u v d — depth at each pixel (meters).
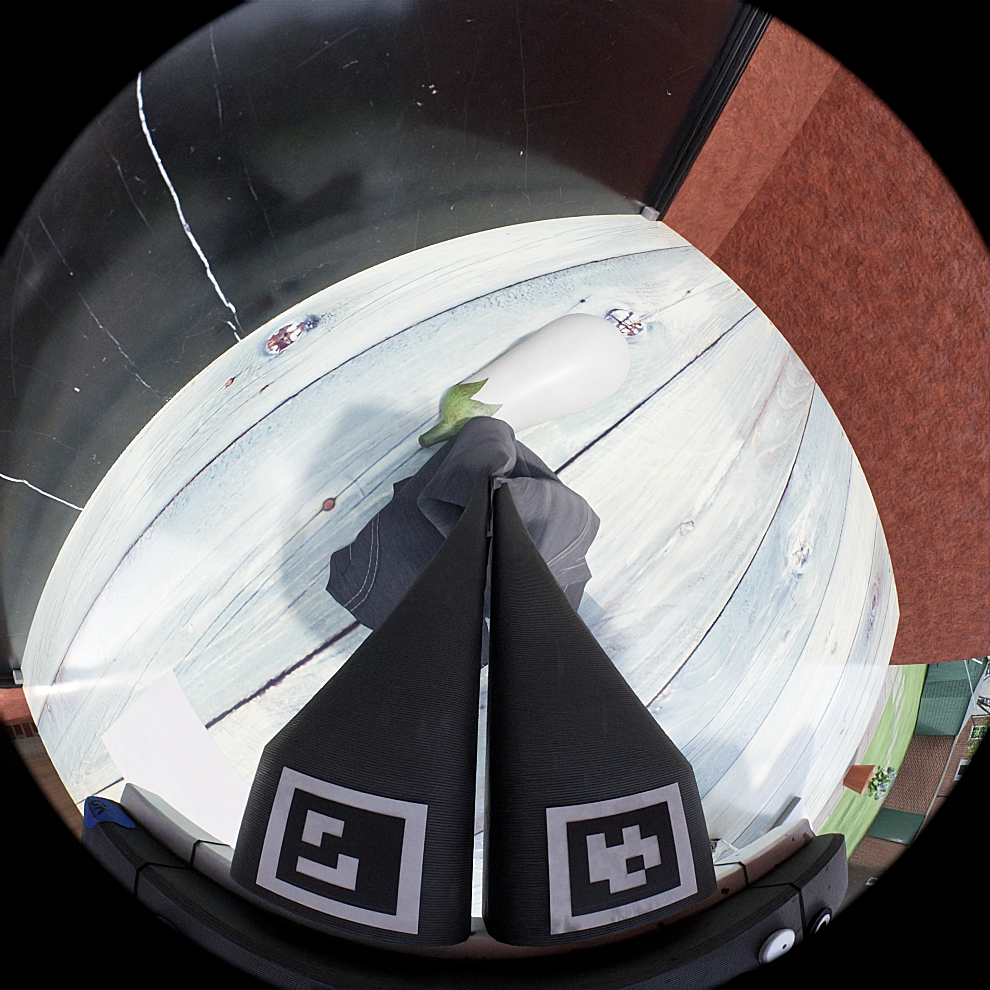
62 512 0.113
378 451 0.232
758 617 0.235
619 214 0.439
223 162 0.077
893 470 0.580
